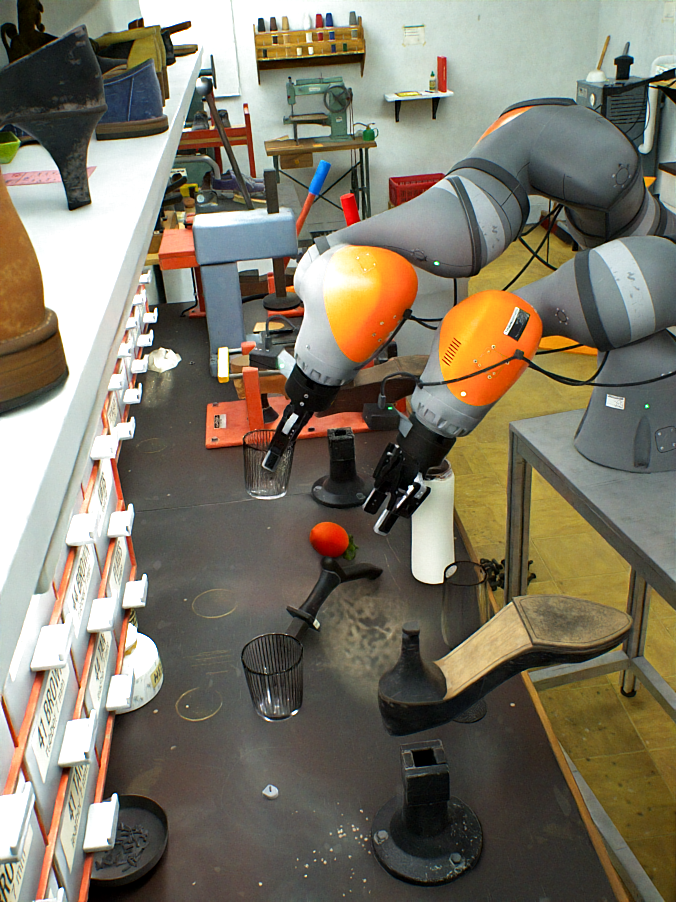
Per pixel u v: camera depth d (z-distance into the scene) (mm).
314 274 1206
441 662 925
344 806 1054
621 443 1721
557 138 1266
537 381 4229
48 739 639
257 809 1058
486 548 3042
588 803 1929
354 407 1586
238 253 2139
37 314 344
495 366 1155
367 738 1146
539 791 1056
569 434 1878
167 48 1779
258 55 5888
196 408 2074
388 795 1065
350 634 1329
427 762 971
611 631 871
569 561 2947
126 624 971
